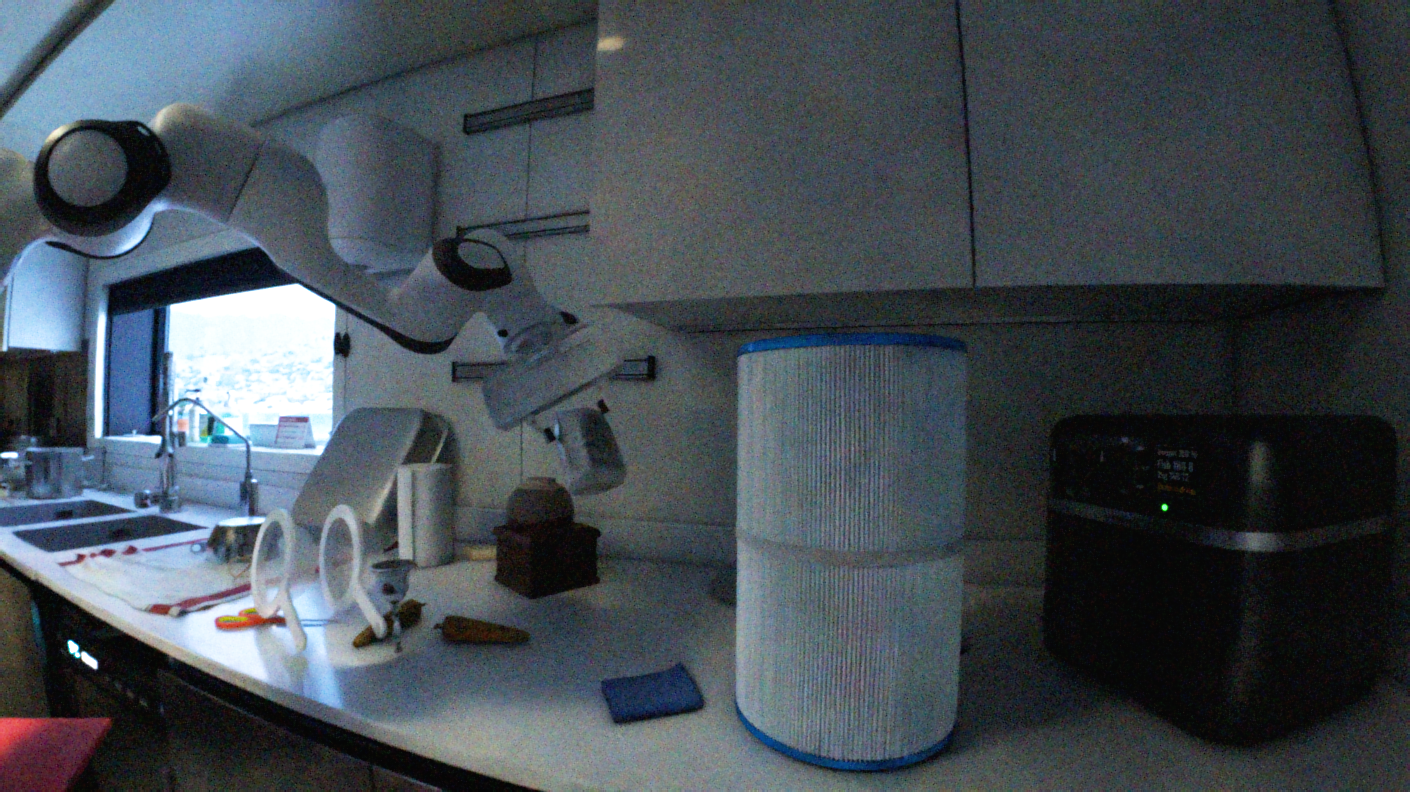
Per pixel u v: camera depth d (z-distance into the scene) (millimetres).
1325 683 405
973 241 650
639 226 765
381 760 507
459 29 1194
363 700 526
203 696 582
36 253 1648
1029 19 625
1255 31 545
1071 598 517
